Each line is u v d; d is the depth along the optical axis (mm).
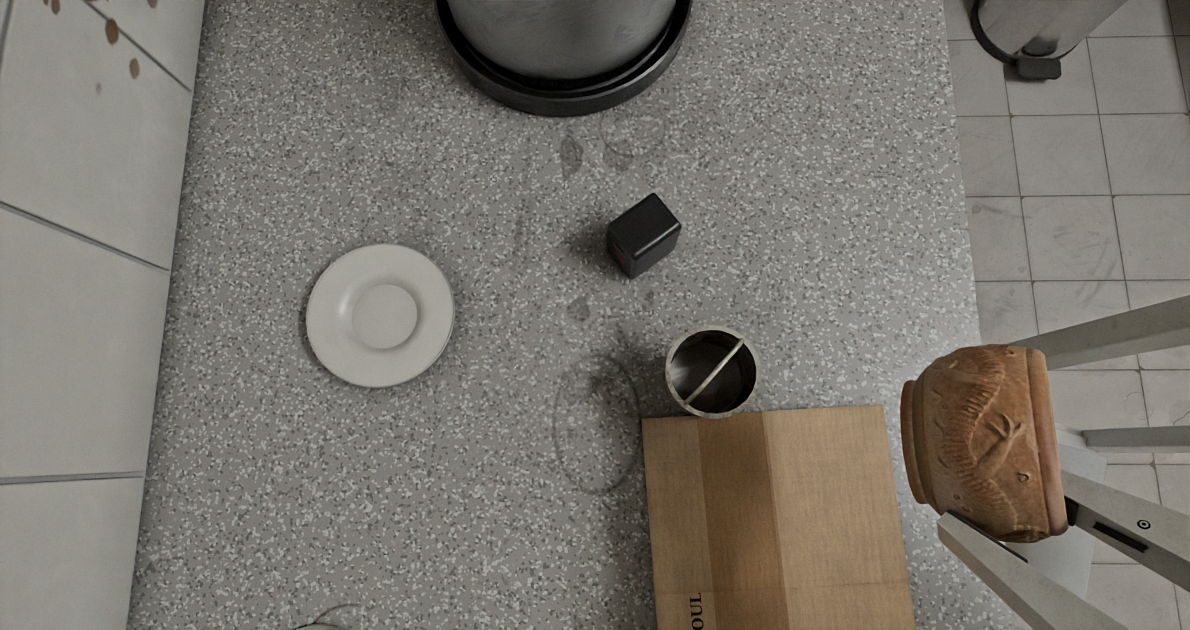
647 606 419
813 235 462
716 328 388
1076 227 1387
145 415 442
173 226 472
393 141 487
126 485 425
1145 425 1305
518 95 463
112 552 412
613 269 462
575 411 444
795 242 461
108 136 410
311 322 449
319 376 455
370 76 498
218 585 431
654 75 476
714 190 470
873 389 440
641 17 418
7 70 341
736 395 415
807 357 445
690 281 458
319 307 451
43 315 362
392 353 445
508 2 390
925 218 461
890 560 415
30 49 355
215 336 463
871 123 476
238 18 511
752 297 455
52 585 367
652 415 442
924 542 420
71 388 381
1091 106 1437
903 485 427
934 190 465
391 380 440
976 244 1387
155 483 445
